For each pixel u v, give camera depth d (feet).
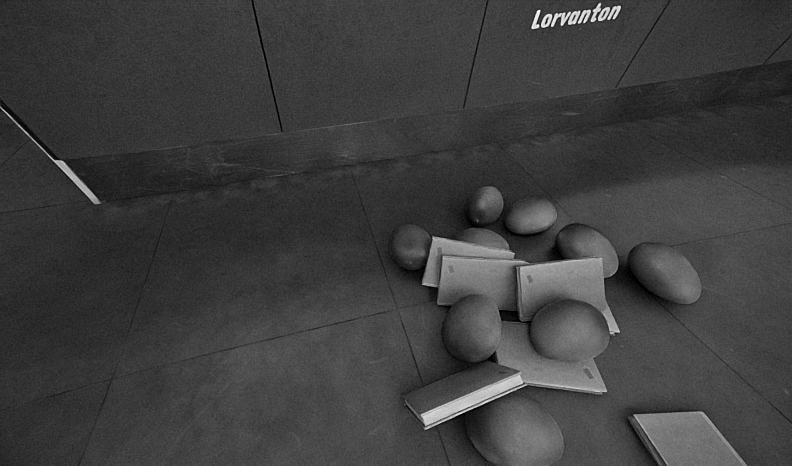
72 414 1.939
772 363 2.140
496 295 2.323
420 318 2.335
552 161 3.737
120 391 2.012
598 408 1.926
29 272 2.670
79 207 3.227
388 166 3.688
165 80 2.615
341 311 2.380
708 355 2.160
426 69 3.102
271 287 2.534
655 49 3.621
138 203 3.264
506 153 3.863
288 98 2.969
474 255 2.354
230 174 3.408
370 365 2.099
